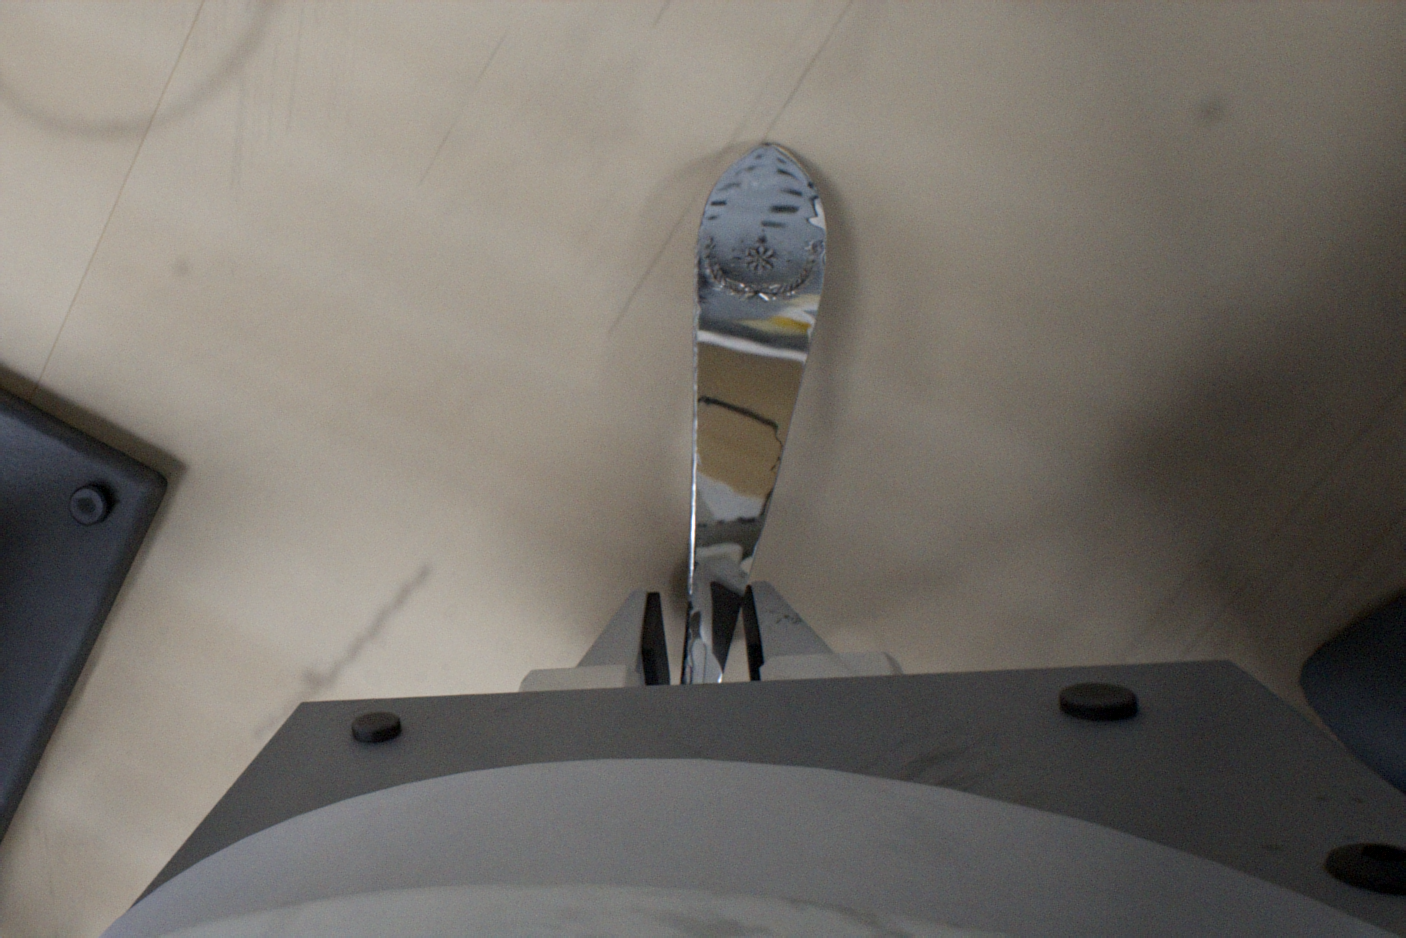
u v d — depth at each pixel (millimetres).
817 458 200
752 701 129
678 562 208
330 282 219
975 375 193
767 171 193
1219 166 181
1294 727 101
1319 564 183
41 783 247
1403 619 172
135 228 228
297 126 217
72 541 226
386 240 215
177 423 230
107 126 227
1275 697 107
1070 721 110
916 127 191
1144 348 186
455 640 220
